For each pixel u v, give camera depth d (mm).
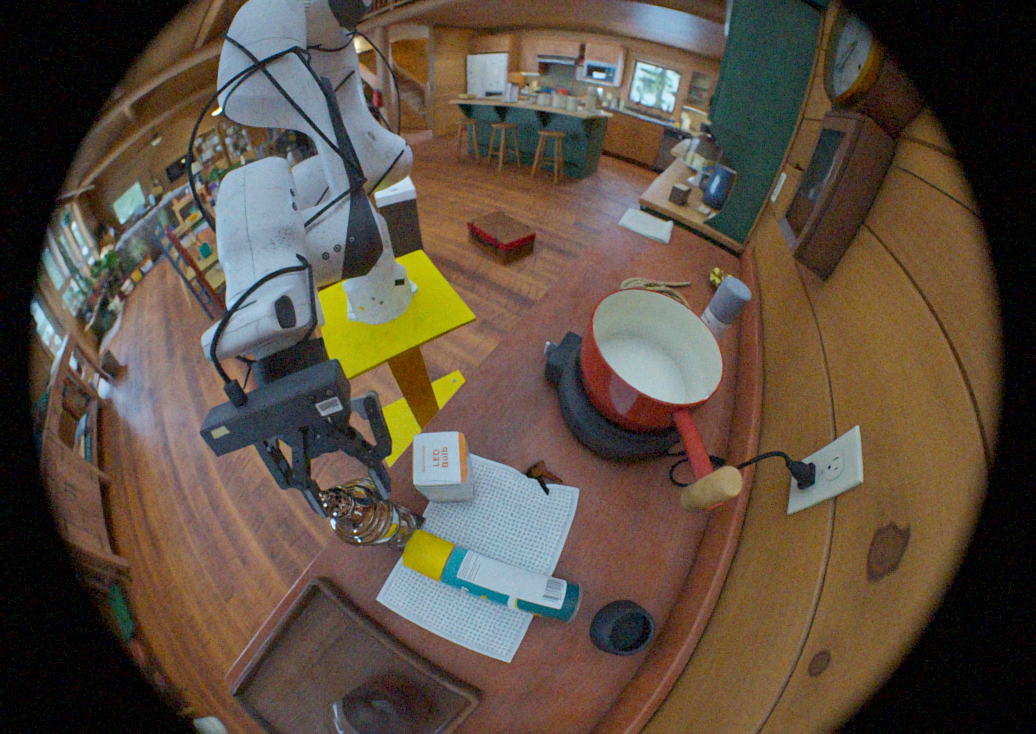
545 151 3349
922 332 92
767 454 242
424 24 2625
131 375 1256
